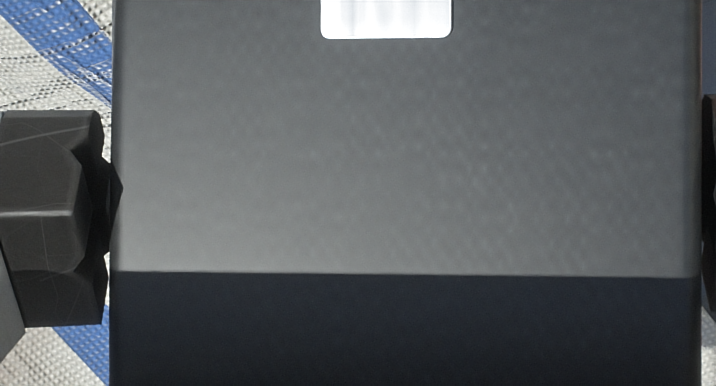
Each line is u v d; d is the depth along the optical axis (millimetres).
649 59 148
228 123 154
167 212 154
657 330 148
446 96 151
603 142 149
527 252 150
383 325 151
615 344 149
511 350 150
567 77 149
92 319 159
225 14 154
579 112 149
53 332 299
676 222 148
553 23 150
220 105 154
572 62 149
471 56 151
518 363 150
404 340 151
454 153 151
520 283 150
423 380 151
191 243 154
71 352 302
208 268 154
